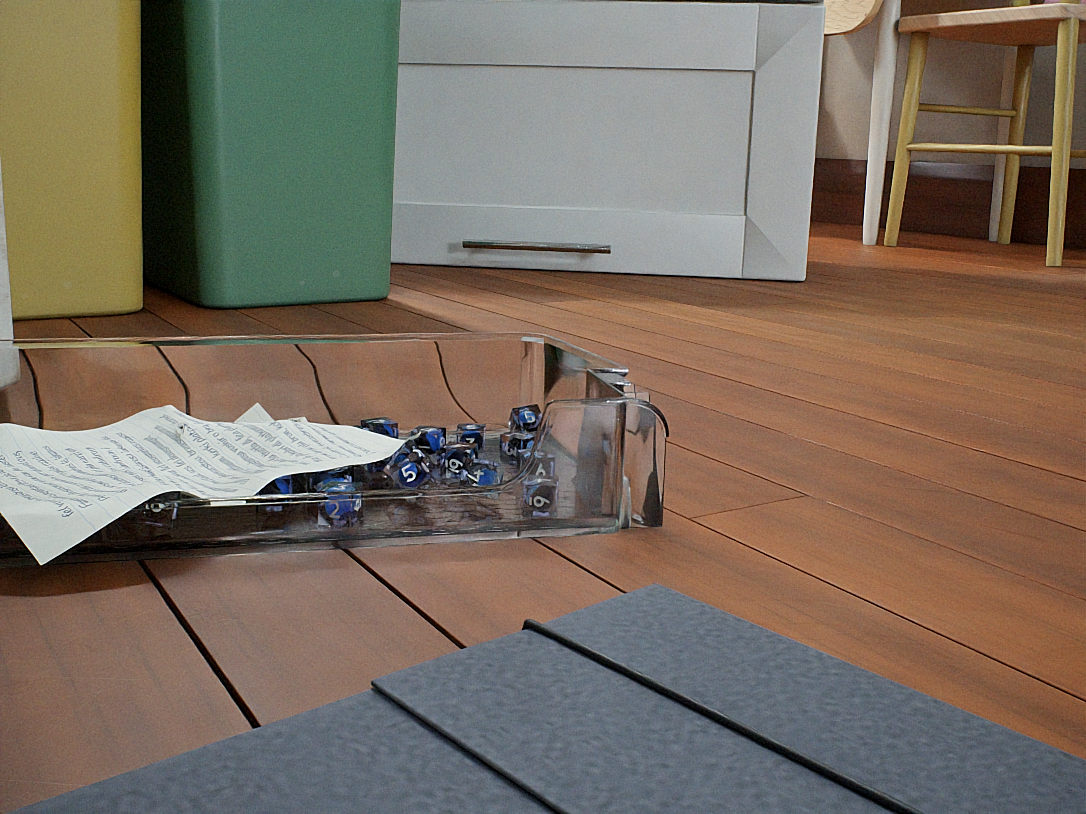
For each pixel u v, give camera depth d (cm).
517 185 160.4
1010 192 239.6
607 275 159.1
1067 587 47.5
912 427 75.0
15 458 54.0
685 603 36.3
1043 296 151.0
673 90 154.6
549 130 158.1
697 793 25.5
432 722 28.4
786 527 54.3
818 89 151.4
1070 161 240.7
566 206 160.1
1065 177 192.0
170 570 46.6
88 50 104.2
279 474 51.9
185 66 111.6
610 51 154.0
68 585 44.6
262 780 26.0
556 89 156.7
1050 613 44.7
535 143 158.8
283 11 113.0
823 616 43.9
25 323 105.6
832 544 52.1
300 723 28.6
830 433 72.8
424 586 45.8
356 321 112.2
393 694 29.7
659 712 29.2
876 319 124.4
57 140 104.6
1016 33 211.7
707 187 156.9
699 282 154.1
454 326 111.3
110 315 111.5
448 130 160.0
